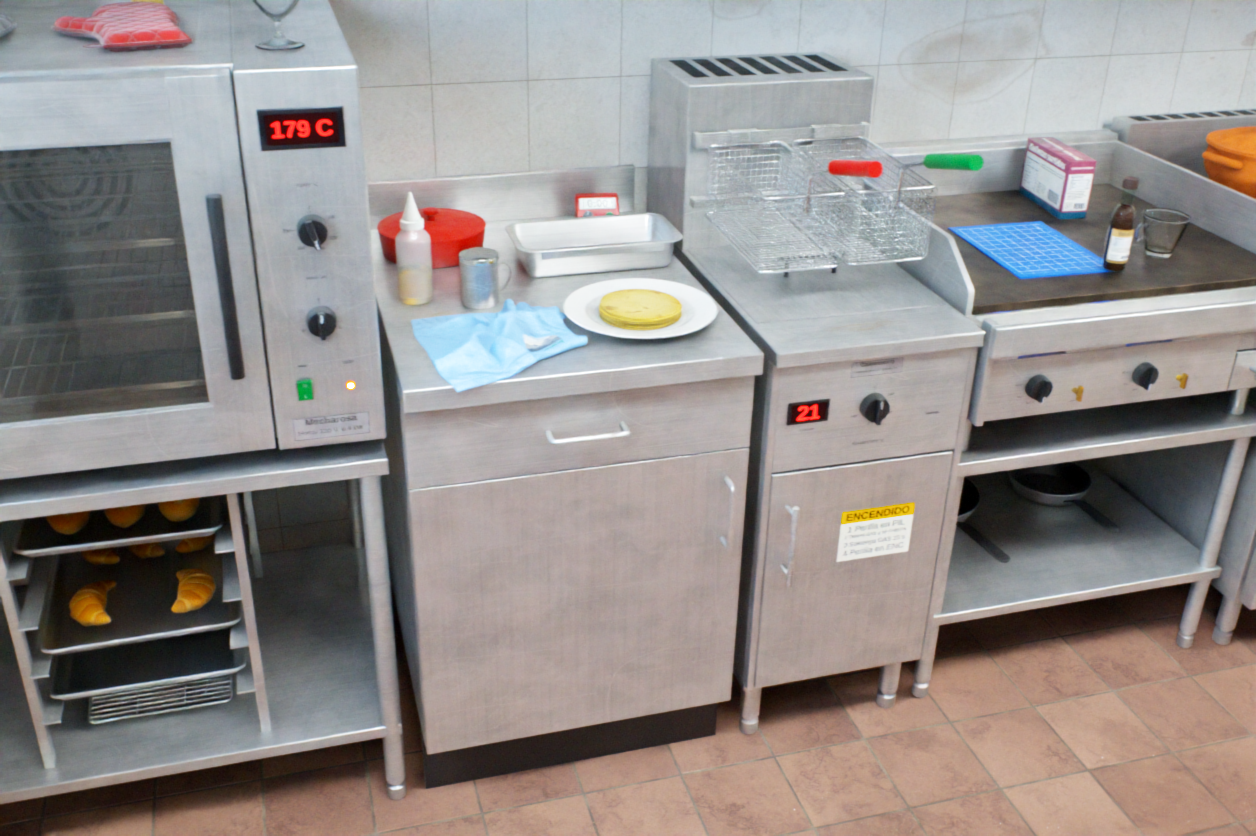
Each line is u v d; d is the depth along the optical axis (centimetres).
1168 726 264.6
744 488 224.1
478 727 231.7
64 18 188.8
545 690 232.2
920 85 284.5
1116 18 290.9
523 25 253.7
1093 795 246.2
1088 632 293.1
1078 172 270.7
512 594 220.3
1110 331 227.6
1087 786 248.4
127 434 191.1
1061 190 273.4
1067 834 237.0
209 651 232.9
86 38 188.9
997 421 257.2
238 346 183.6
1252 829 239.1
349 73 176.4
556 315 217.8
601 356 206.5
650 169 270.7
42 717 216.3
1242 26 301.4
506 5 251.0
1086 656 285.1
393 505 244.1
